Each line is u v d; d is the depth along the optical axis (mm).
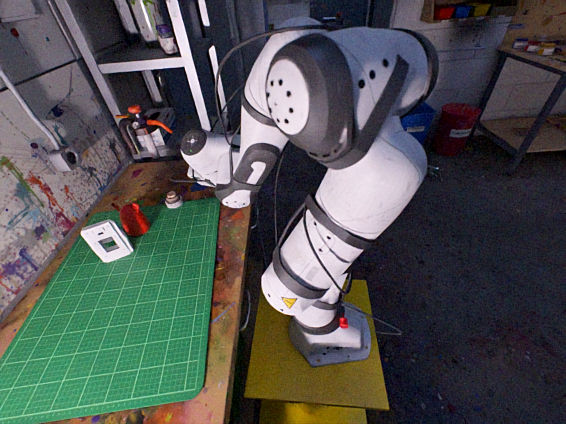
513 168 2204
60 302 662
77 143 900
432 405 1122
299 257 423
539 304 1409
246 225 824
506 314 1383
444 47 2252
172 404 484
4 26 691
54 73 825
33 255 727
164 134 1226
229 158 582
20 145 709
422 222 1919
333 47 227
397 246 1772
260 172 499
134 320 611
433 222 1911
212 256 737
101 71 975
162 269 716
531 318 1359
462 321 1373
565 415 1066
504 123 2515
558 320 1341
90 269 735
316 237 388
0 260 646
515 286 1496
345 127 247
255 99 392
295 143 282
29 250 717
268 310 795
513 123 2501
